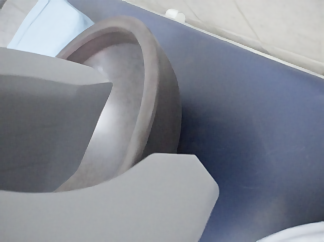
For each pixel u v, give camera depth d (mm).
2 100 82
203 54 319
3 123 88
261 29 488
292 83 232
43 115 96
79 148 134
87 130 128
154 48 210
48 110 96
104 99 123
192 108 294
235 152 240
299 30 403
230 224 216
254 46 586
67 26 405
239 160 234
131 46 292
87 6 644
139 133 179
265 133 229
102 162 331
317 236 130
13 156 101
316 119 208
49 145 109
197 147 268
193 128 281
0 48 87
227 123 258
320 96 213
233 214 218
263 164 219
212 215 228
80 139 128
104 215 57
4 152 97
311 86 221
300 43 435
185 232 67
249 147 233
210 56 310
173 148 210
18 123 92
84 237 52
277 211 199
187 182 86
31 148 104
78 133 122
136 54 293
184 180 86
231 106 264
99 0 612
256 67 264
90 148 347
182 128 290
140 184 71
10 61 83
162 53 219
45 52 412
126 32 262
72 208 55
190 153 270
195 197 82
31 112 92
